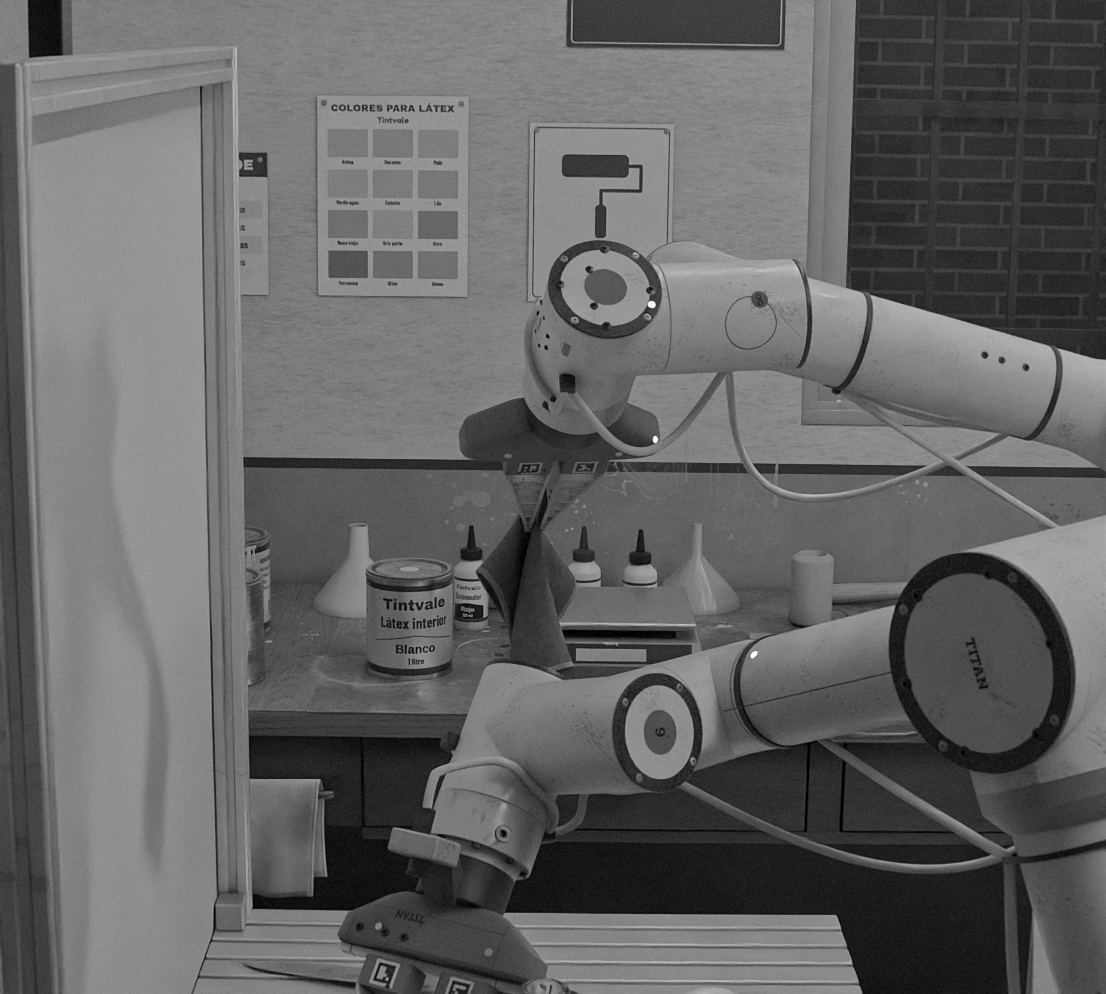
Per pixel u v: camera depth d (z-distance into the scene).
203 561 1.987
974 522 3.140
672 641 2.669
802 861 3.251
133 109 1.608
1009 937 1.149
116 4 2.994
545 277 3.068
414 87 3.016
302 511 3.144
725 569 3.157
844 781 2.631
